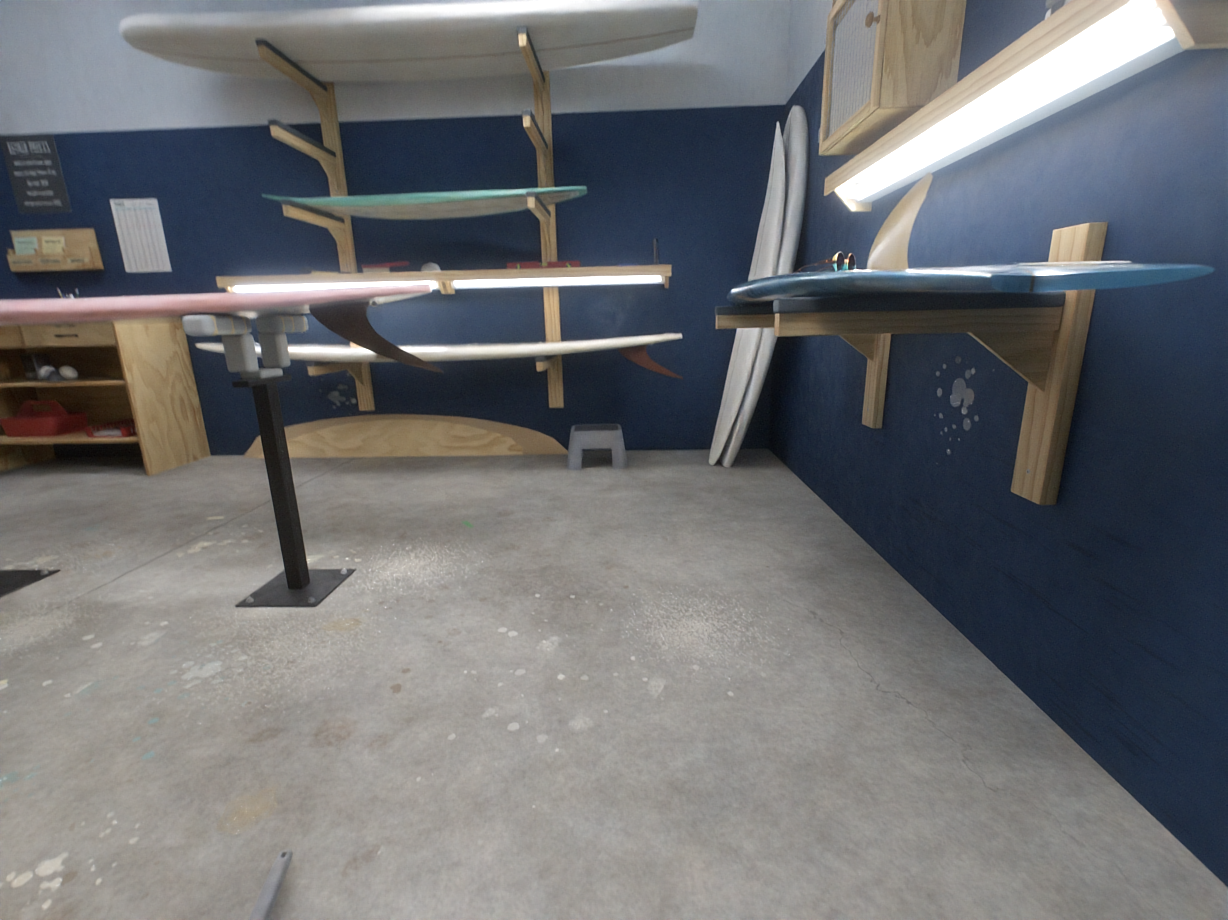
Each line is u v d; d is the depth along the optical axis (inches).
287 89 124.62
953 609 59.67
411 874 34.10
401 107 124.62
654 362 122.97
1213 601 32.84
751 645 56.97
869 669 52.71
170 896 33.11
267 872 34.43
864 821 36.97
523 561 78.08
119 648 59.02
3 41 124.46
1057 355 42.83
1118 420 39.12
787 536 84.76
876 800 38.54
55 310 53.82
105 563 80.61
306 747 44.57
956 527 58.93
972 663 53.25
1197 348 33.59
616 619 62.48
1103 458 40.40
